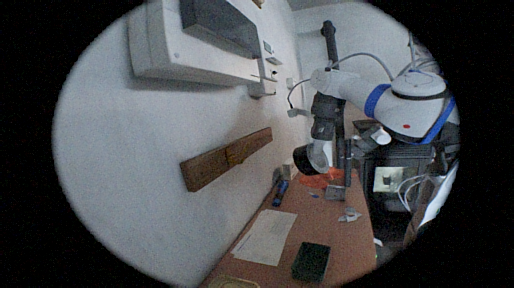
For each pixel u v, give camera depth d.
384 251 0.869
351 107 1.701
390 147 1.125
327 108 0.451
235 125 0.508
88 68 0.181
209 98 0.405
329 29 1.325
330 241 0.408
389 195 1.378
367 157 1.201
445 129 0.222
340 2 1.400
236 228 0.481
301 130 1.518
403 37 1.315
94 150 0.190
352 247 0.374
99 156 0.195
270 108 0.800
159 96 0.284
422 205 0.603
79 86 0.174
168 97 0.300
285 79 1.095
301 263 0.350
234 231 0.470
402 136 0.271
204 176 0.347
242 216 0.515
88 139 0.185
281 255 0.384
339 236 0.420
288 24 1.334
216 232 0.392
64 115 0.159
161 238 0.262
